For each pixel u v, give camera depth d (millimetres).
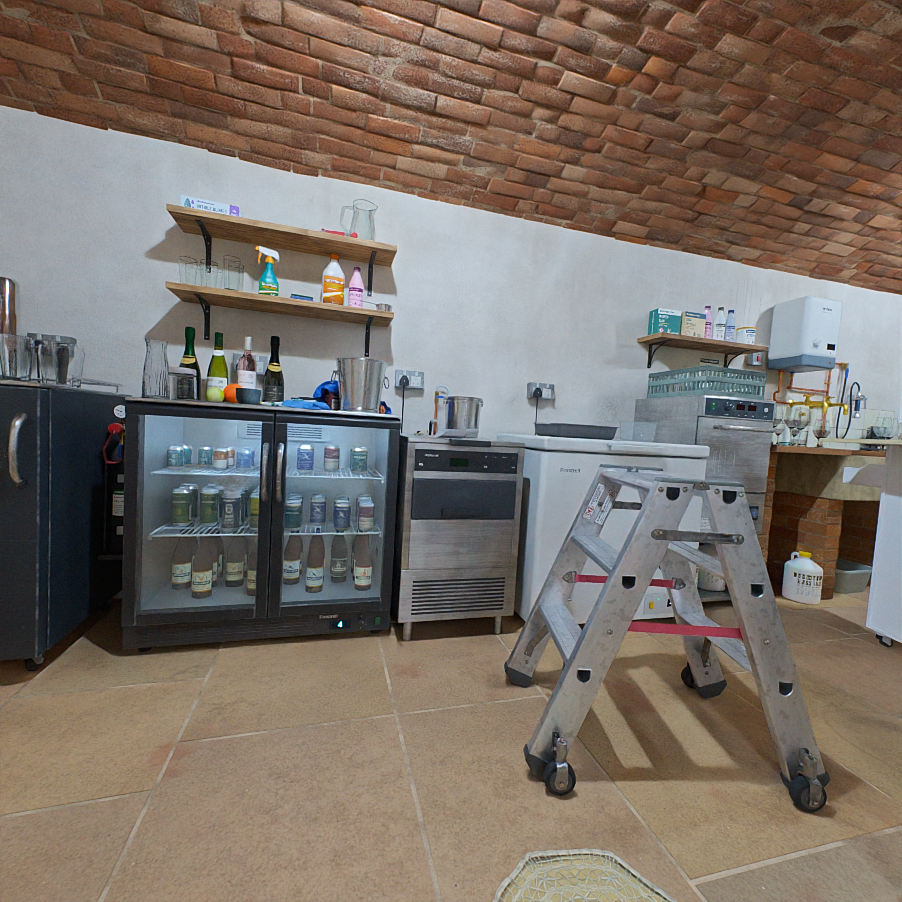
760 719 1396
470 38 1637
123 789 1003
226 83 1738
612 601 1065
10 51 1615
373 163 2065
